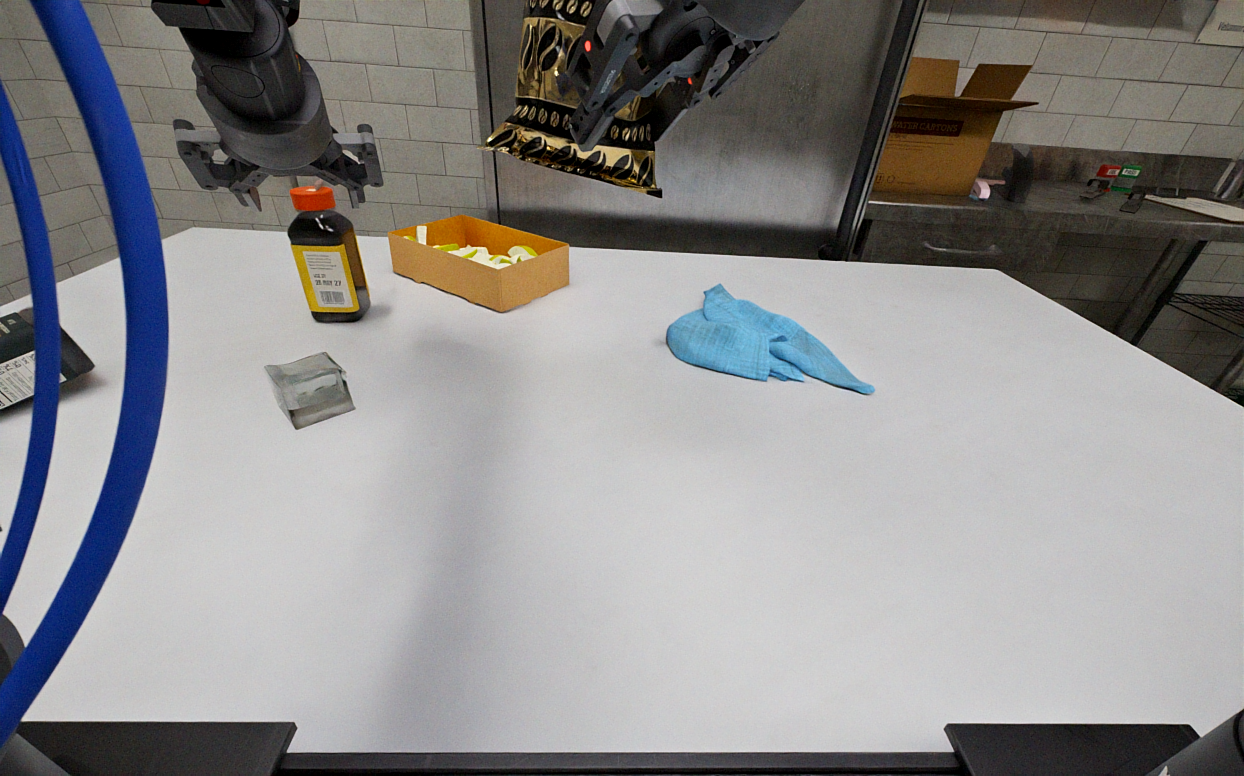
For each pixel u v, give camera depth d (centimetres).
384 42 151.0
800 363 57.9
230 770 21.8
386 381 52.0
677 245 104.1
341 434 44.7
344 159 46.5
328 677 27.7
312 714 26.2
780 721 27.3
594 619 31.5
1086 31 149.9
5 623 14.1
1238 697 29.9
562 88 34.9
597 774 23.3
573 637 30.5
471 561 34.5
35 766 16.2
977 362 63.5
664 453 45.2
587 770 23.2
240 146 36.5
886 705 28.3
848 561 36.5
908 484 43.7
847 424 50.6
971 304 79.9
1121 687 30.0
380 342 58.6
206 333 57.8
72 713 25.6
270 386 50.0
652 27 27.3
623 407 50.7
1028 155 138.6
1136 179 170.2
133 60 153.3
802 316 72.0
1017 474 45.8
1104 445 50.3
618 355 59.4
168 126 163.0
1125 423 53.9
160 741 22.5
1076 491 44.3
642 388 53.8
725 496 41.2
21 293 154.6
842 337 67.1
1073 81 156.8
